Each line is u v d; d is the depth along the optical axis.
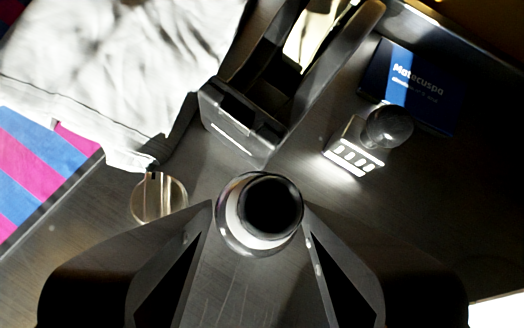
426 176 0.310
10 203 0.244
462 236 0.297
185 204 0.253
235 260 0.260
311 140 0.303
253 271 0.260
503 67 0.309
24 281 0.233
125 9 0.291
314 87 0.263
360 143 0.252
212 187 0.275
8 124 0.261
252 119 0.220
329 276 0.110
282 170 0.290
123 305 0.065
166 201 0.242
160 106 0.277
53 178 0.254
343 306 0.101
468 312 0.066
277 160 0.292
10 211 0.242
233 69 0.313
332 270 0.112
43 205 0.247
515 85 0.318
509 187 0.321
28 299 0.230
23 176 0.251
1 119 0.261
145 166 0.263
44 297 0.066
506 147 0.335
